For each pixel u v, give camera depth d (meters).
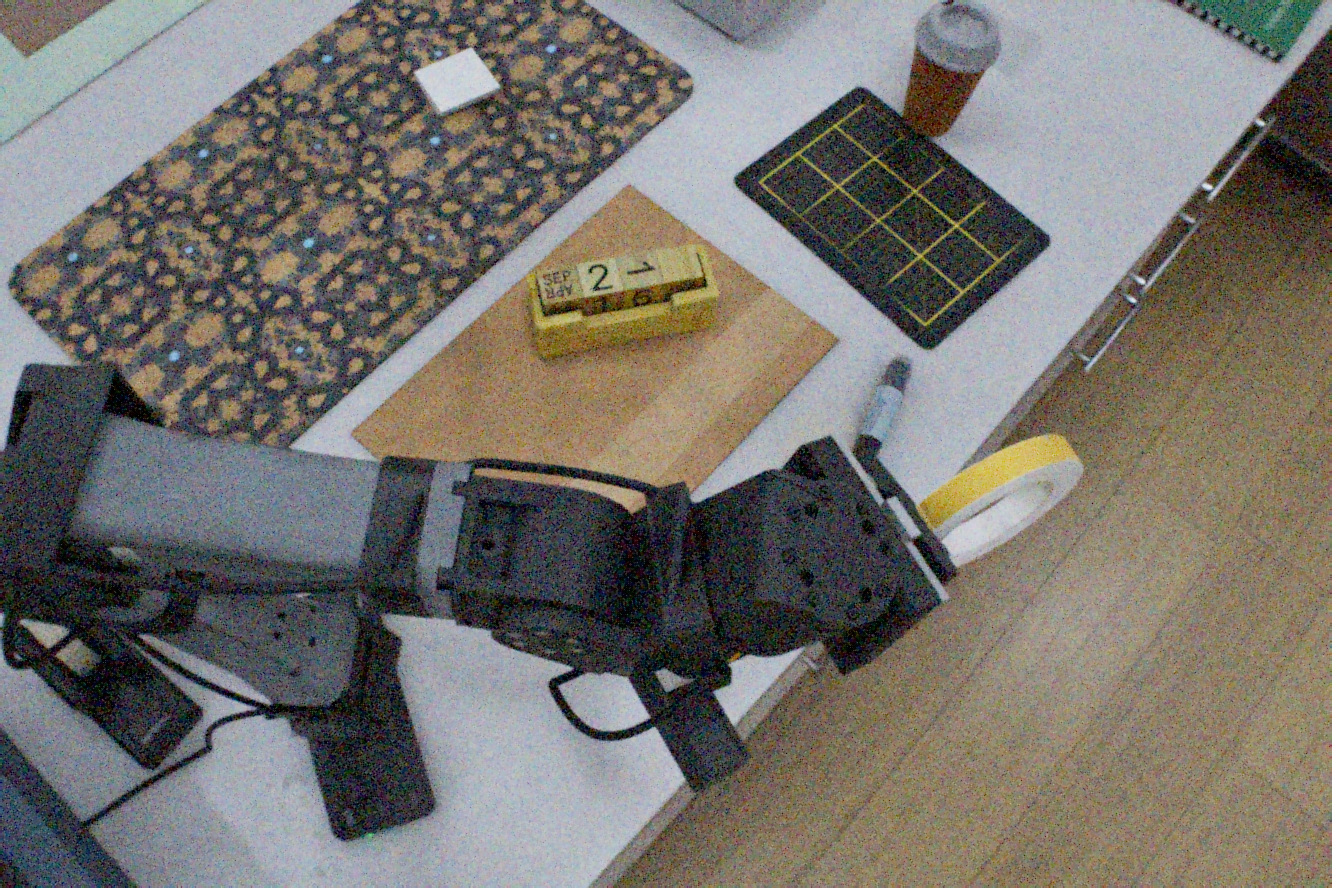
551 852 0.848
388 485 0.496
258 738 0.878
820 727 1.786
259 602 0.671
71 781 0.861
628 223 1.059
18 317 1.020
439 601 0.494
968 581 1.881
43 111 1.111
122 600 0.567
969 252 1.054
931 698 1.805
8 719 0.879
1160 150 1.109
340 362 1.000
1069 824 1.729
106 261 1.039
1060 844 1.717
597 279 0.957
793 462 0.598
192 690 0.891
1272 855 1.709
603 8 1.168
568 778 0.870
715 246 1.055
